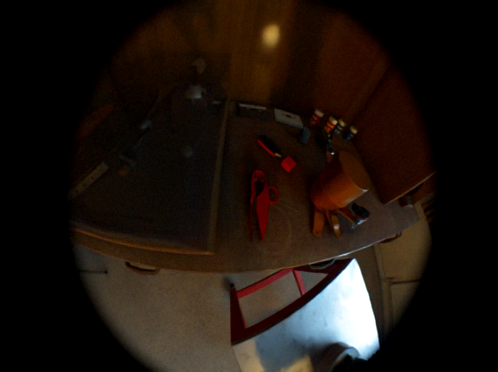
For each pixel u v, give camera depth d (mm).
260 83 316
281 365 156
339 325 206
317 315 219
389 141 253
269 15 164
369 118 317
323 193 188
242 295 541
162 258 138
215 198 138
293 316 215
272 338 188
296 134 329
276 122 337
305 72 280
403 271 615
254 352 169
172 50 205
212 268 148
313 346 180
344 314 221
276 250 174
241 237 174
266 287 746
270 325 207
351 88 292
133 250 130
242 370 144
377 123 288
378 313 677
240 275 757
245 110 322
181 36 182
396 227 256
